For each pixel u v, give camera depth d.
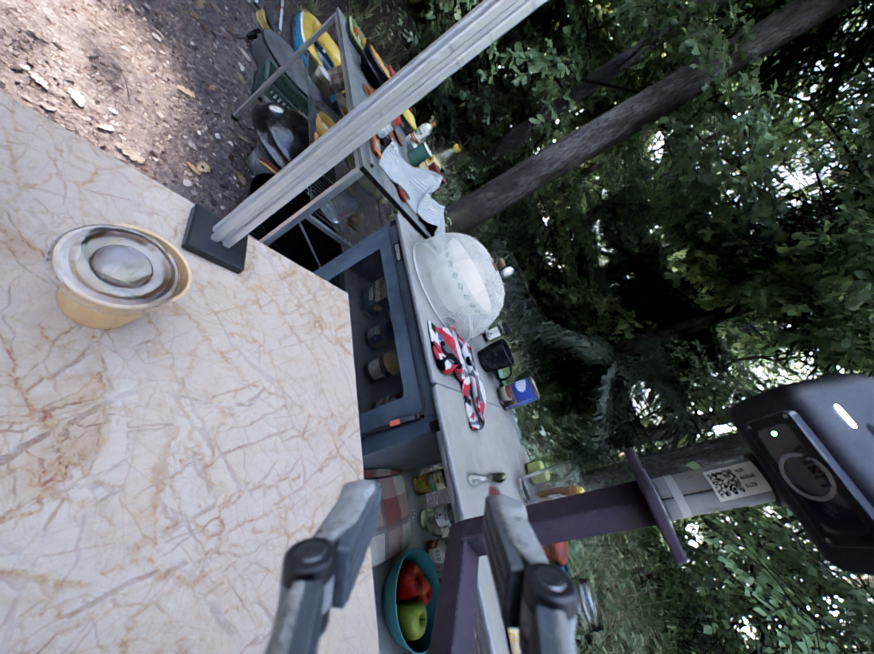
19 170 0.238
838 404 0.172
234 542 0.258
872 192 2.201
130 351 0.251
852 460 0.157
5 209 0.222
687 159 3.044
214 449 0.274
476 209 3.486
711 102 3.250
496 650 0.460
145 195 0.314
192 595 0.223
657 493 0.236
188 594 0.222
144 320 0.268
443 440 0.602
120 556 0.202
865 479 0.152
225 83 1.832
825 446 0.163
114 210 0.284
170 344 0.278
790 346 3.855
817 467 0.163
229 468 0.277
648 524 0.241
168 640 0.204
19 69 0.964
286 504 0.307
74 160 0.273
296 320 0.421
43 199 0.243
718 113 2.966
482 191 3.447
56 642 0.169
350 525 0.087
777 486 0.186
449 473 0.575
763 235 2.682
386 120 0.280
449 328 0.834
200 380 0.287
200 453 0.263
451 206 3.612
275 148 1.489
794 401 0.175
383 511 0.873
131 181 0.308
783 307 2.699
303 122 1.635
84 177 0.274
